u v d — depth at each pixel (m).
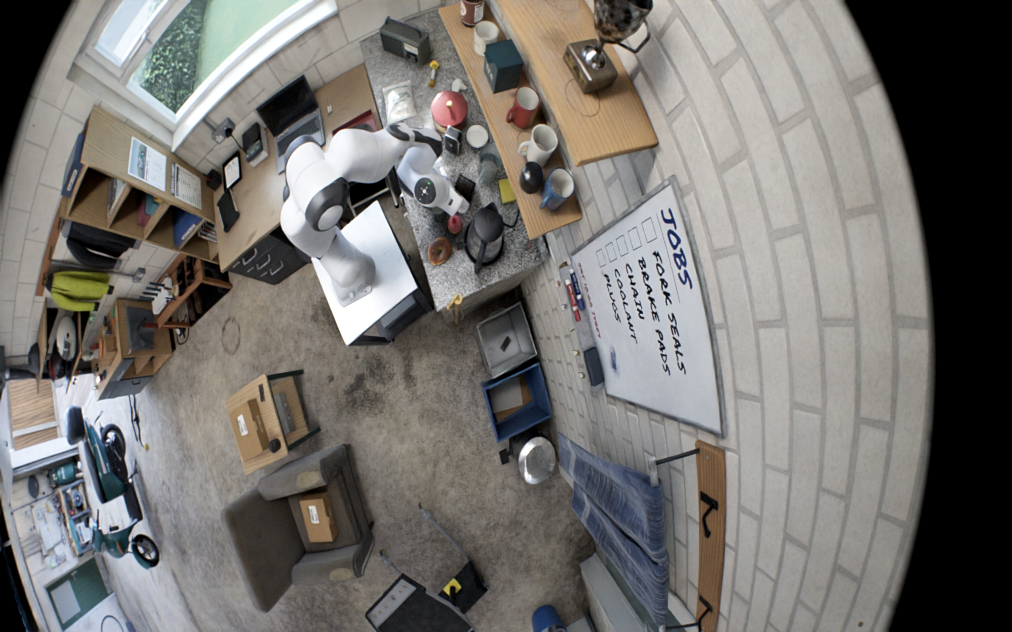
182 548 2.265
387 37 1.123
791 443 0.272
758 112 0.198
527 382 2.220
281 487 1.629
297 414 2.041
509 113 0.780
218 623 2.308
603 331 0.948
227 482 2.235
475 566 2.279
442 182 0.893
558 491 2.261
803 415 0.240
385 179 1.937
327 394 2.212
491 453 2.242
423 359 2.210
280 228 1.639
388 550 2.266
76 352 0.923
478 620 2.303
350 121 1.381
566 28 0.428
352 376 2.209
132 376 1.756
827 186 0.120
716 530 0.495
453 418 2.229
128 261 1.266
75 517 1.709
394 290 1.266
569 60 0.414
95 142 0.387
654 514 0.620
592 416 1.289
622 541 0.831
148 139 0.774
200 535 2.257
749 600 0.370
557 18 0.426
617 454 1.101
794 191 0.185
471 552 2.273
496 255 1.251
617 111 0.436
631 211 0.601
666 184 0.453
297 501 1.828
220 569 2.274
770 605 0.292
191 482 2.233
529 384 2.221
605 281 0.839
